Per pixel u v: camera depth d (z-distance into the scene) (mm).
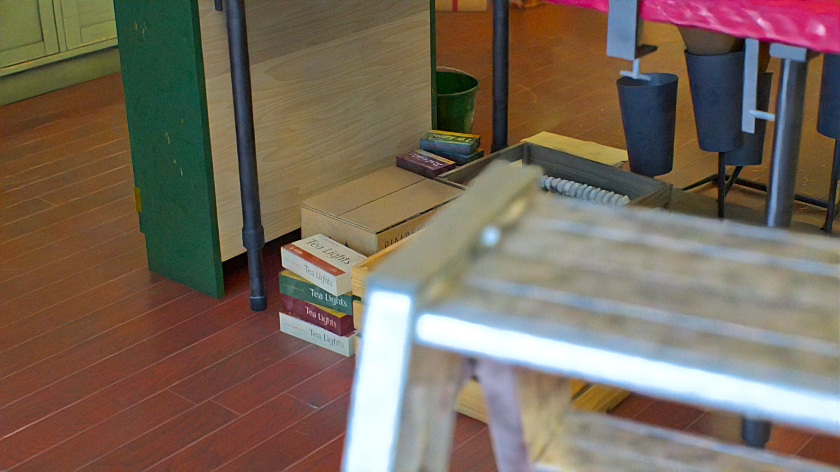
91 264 2556
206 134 2281
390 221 2281
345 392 2097
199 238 2382
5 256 2597
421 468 774
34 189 2923
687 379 669
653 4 1526
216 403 2072
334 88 2503
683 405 2043
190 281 2447
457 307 734
